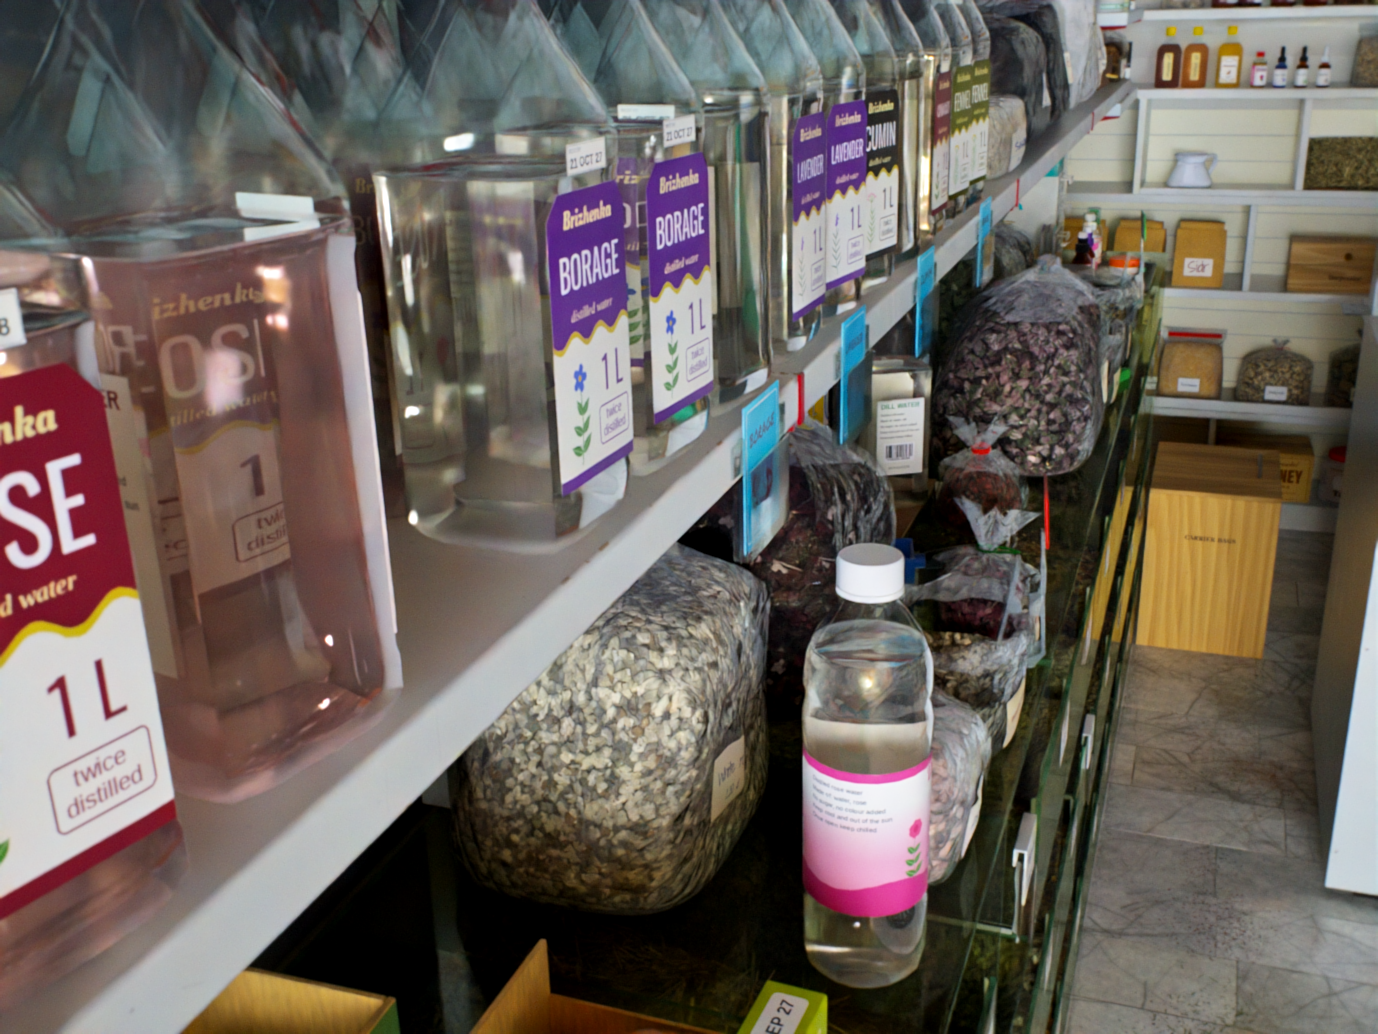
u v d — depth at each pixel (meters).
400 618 0.564
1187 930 2.529
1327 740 2.810
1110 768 3.054
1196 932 2.523
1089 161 4.432
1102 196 4.180
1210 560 3.481
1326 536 4.273
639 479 0.717
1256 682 3.406
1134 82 4.313
